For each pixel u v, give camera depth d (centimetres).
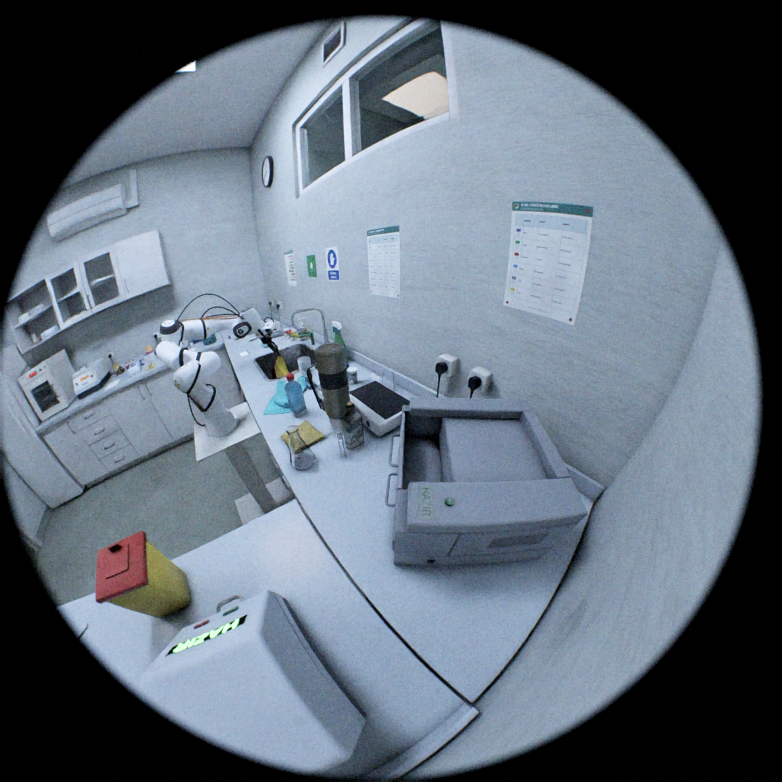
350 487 65.2
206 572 40.7
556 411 58.1
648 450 32.6
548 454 42.9
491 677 23.0
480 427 56.3
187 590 34.9
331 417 81.0
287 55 45.8
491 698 18.6
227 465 183.8
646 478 28.1
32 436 76.7
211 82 47.8
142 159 91.0
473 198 51.0
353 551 49.1
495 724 11.7
